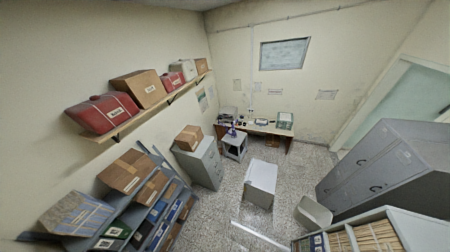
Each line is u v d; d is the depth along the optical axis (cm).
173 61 169.3
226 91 301.7
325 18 162.6
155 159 142.8
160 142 169.2
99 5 94.8
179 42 174.1
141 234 141.5
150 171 128.4
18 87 69.7
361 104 205.0
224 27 213.5
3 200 70.6
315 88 222.2
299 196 221.0
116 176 101.9
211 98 289.6
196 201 240.1
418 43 134.1
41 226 84.6
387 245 53.5
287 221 195.9
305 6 162.3
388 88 174.2
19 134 72.1
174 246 191.9
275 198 224.1
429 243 44.2
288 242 177.1
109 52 104.5
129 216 129.6
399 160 92.8
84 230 86.0
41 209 83.6
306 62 201.9
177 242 195.2
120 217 130.1
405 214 51.1
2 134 67.5
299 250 145.4
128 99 98.1
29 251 73.7
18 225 76.3
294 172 257.2
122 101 94.4
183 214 200.7
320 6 157.5
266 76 241.3
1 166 68.5
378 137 113.3
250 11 186.6
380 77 176.1
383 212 55.9
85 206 85.1
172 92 141.1
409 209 101.4
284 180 247.2
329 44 177.5
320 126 267.7
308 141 305.8
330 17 160.4
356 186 129.7
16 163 72.6
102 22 97.8
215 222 208.7
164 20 147.5
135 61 124.5
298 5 164.1
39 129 78.2
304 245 132.9
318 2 156.0
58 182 88.8
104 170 109.2
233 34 215.3
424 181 80.4
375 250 58.7
